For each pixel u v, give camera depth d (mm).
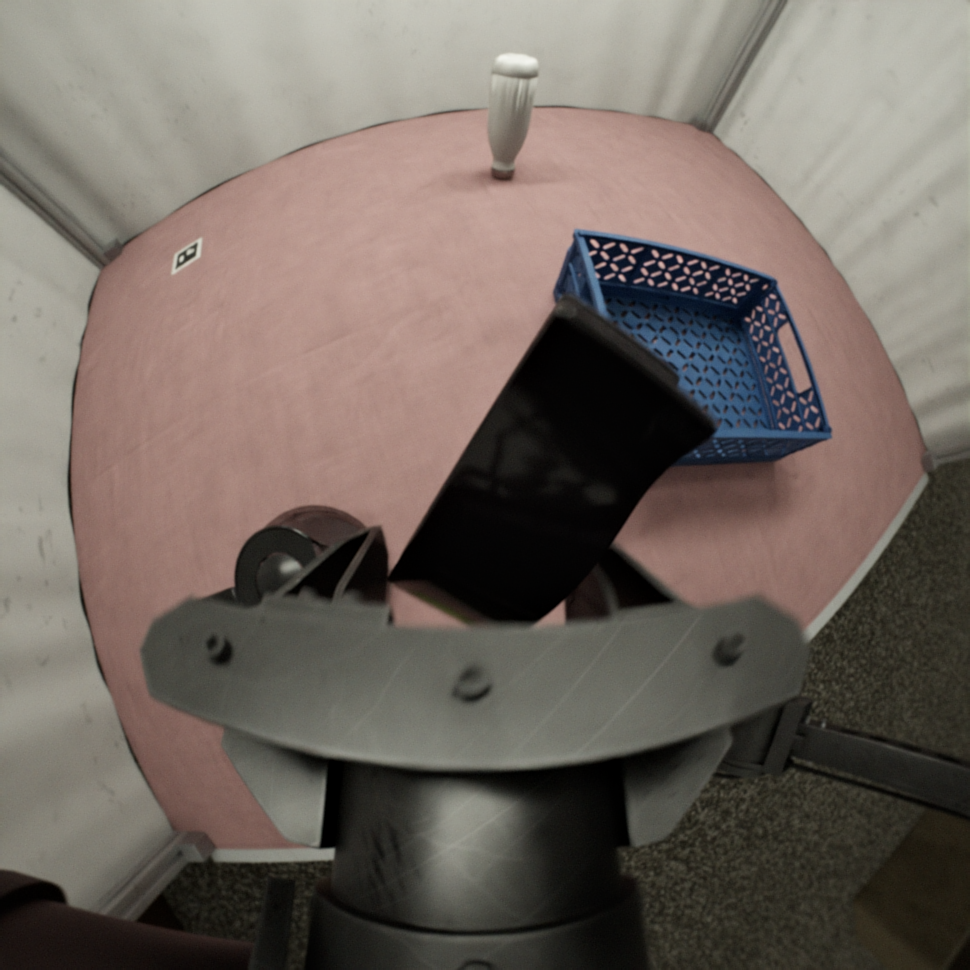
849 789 969
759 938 745
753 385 475
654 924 816
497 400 79
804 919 756
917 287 403
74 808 173
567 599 114
